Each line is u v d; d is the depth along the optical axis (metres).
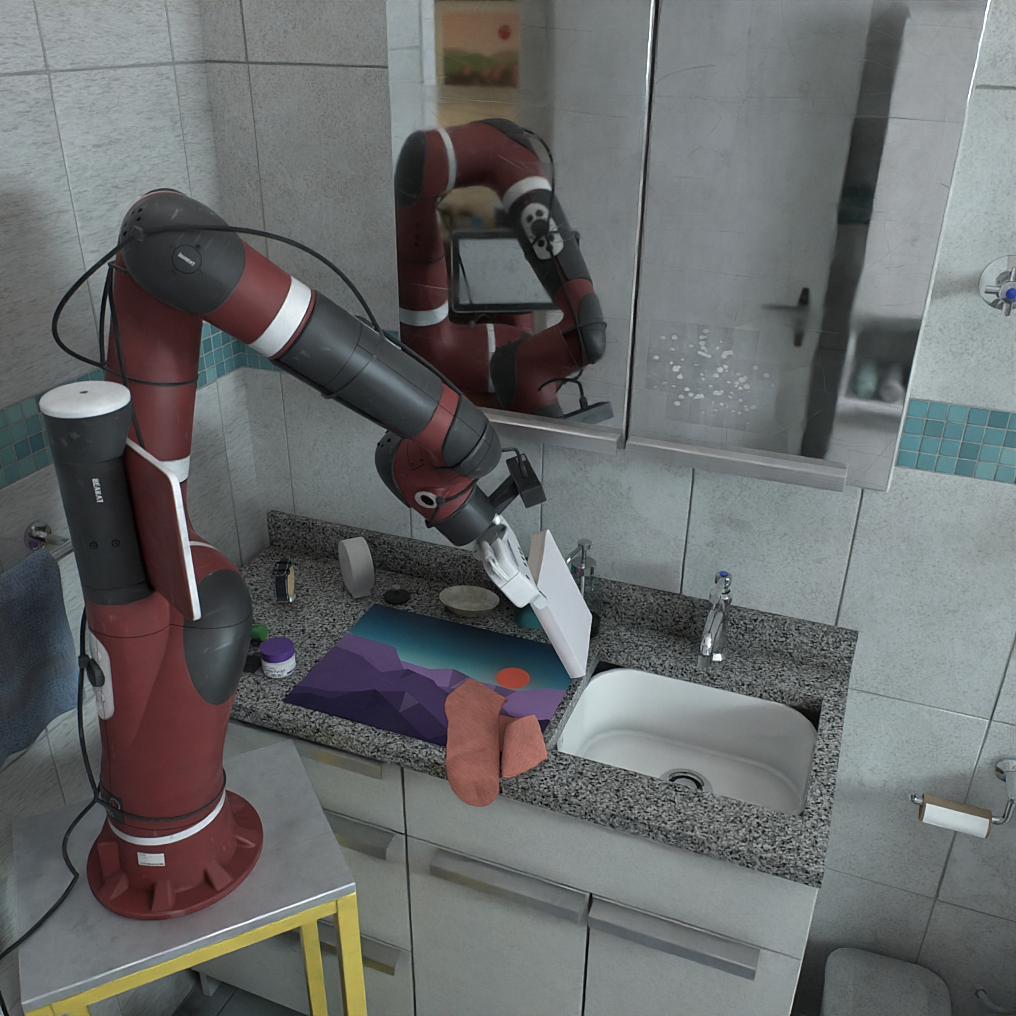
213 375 1.700
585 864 1.383
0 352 1.275
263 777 1.331
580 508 1.637
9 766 1.419
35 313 1.317
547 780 1.337
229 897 1.152
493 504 1.329
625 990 1.467
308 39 1.460
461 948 1.571
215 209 1.626
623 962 1.442
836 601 1.537
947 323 1.302
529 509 1.676
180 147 1.521
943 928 1.734
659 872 1.336
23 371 1.315
